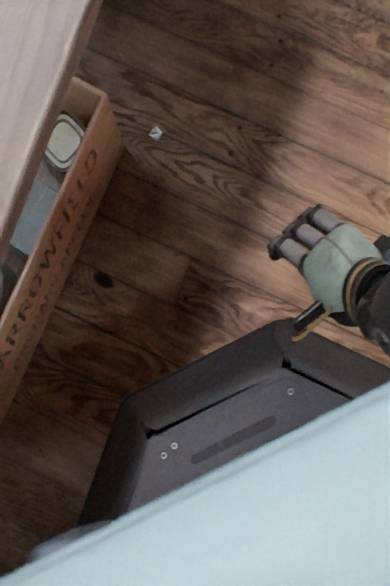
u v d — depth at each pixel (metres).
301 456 0.129
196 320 1.372
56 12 0.618
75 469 1.347
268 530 0.120
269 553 0.118
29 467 1.350
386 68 1.416
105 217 1.400
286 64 1.424
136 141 1.416
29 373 1.370
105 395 1.361
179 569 0.120
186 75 1.428
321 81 1.418
